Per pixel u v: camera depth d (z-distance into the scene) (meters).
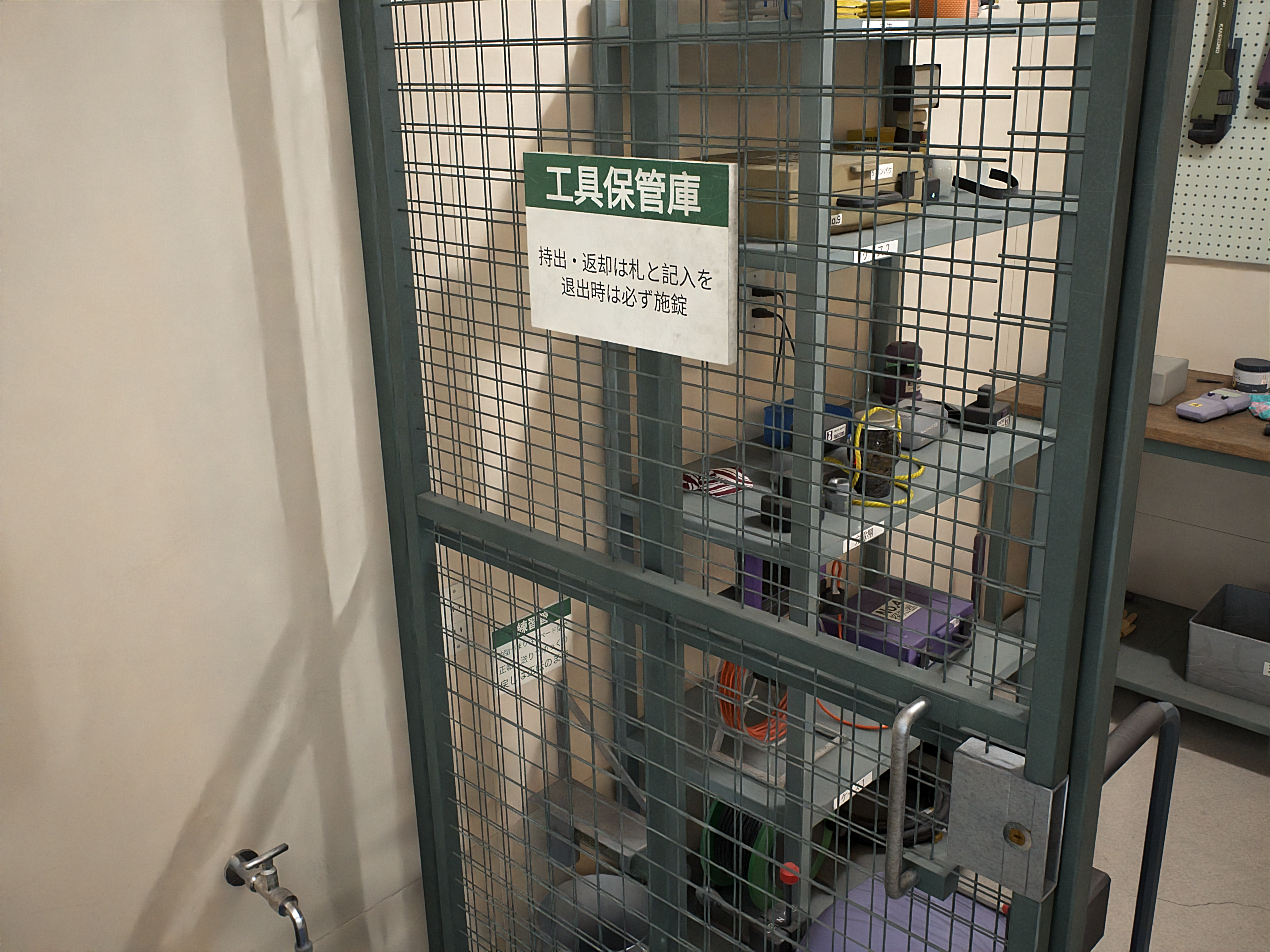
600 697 2.317
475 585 2.019
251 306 1.616
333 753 1.876
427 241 1.801
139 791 1.648
